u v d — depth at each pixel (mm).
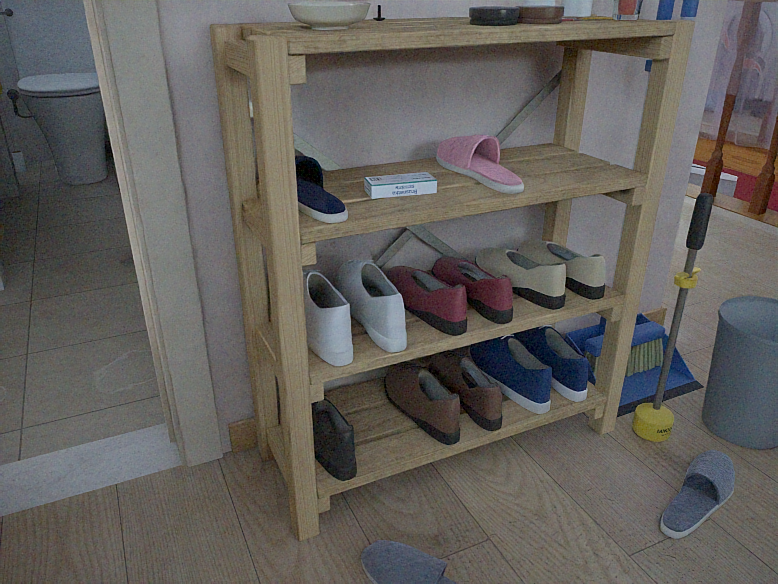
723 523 1114
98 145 2916
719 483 1126
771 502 1159
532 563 1038
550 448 1292
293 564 1038
